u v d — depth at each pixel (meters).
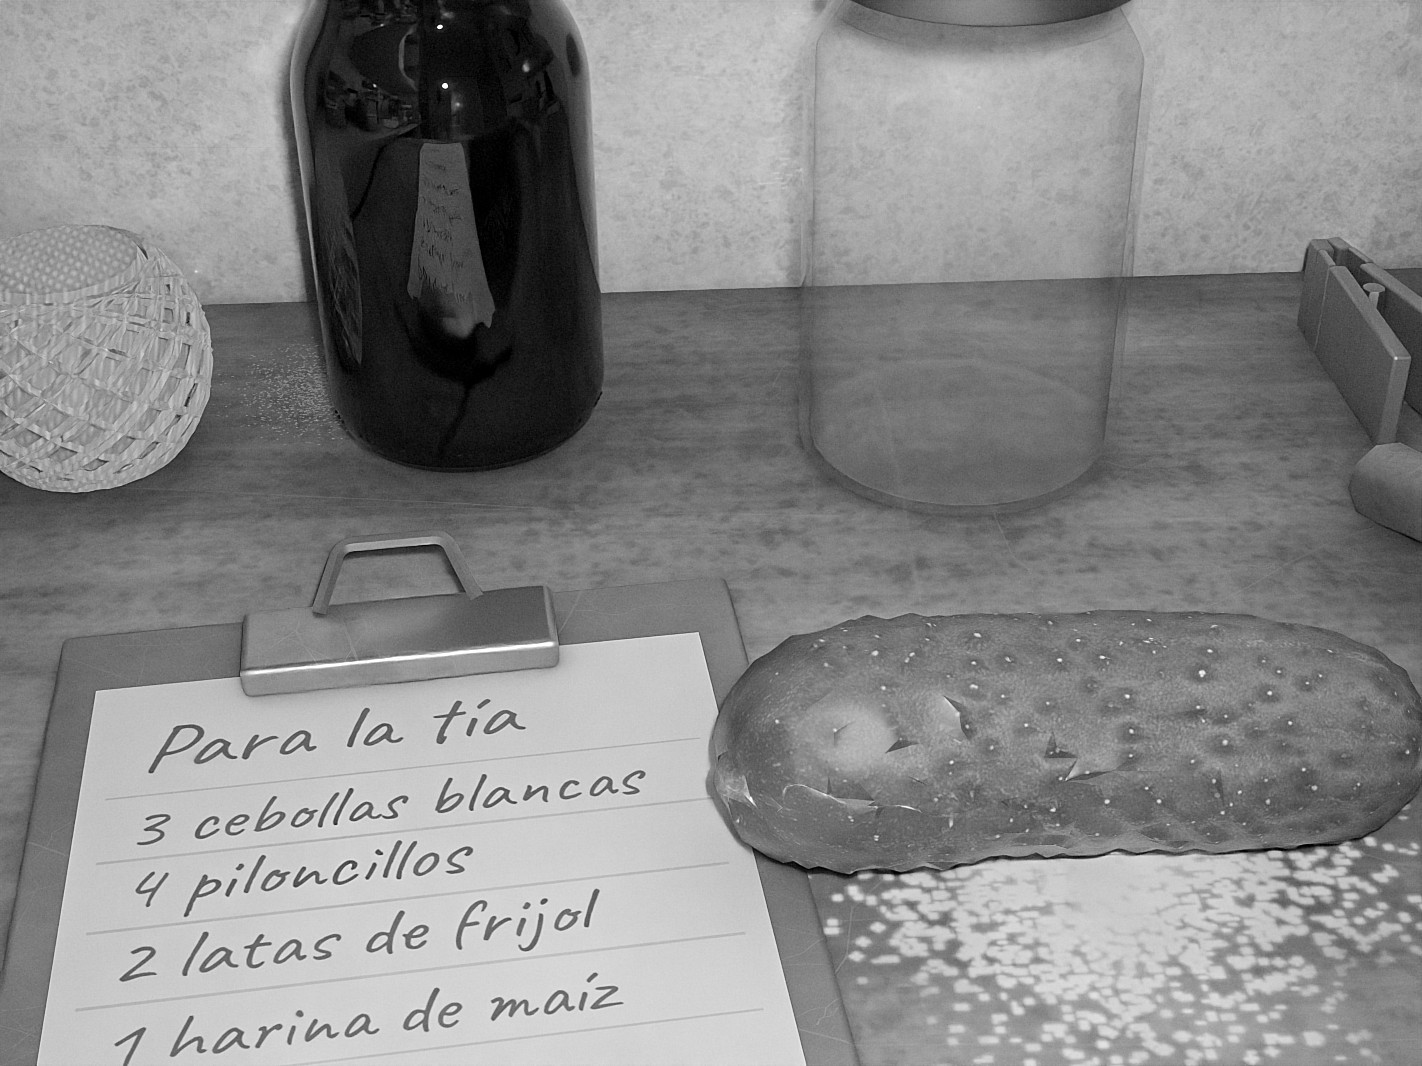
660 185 0.623
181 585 0.505
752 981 0.387
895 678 0.389
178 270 0.544
